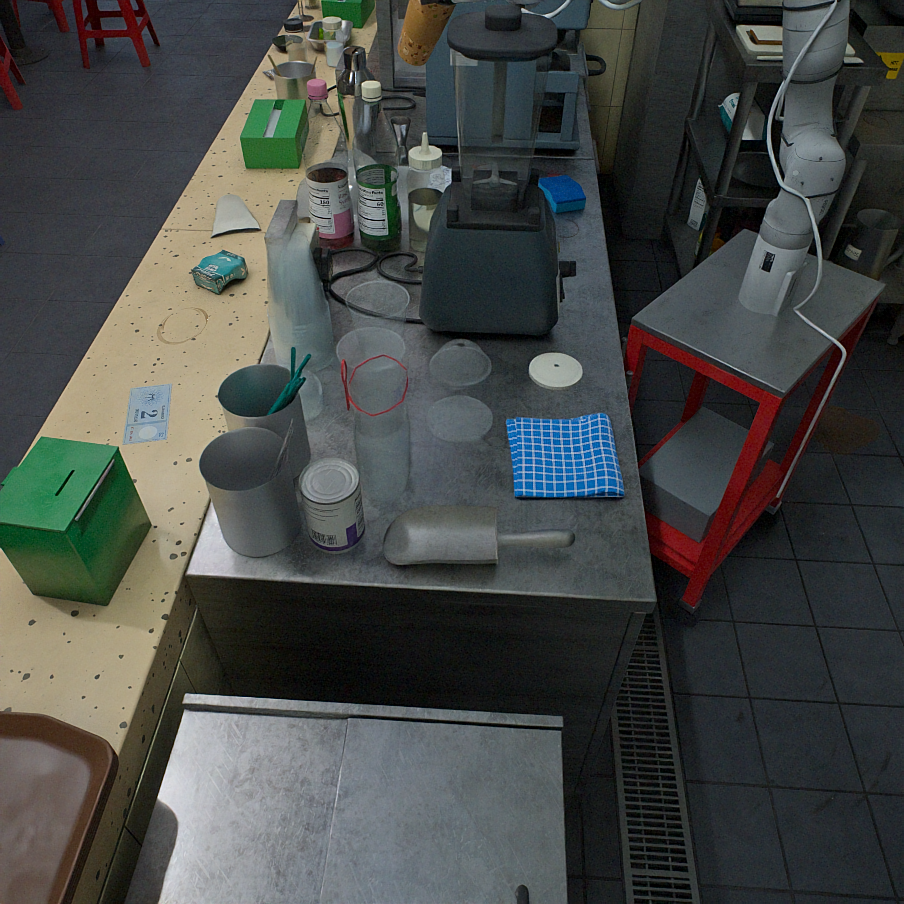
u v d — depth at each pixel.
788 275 1.434
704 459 1.855
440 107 1.679
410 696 1.164
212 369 1.259
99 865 0.797
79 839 0.733
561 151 1.750
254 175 1.708
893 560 2.050
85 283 2.894
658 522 1.852
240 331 1.327
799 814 1.607
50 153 3.608
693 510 1.761
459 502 1.044
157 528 1.035
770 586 1.992
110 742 0.836
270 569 0.967
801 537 2.100
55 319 2.742
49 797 0.774
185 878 0.804
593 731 1.222
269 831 0.836
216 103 4.001
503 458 1.100
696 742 1.710
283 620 1.029
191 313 1.362
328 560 0.977
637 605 0.949
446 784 0.861
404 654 1.074
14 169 3.500
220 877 0.804
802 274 1.596
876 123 2.259
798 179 1.306
